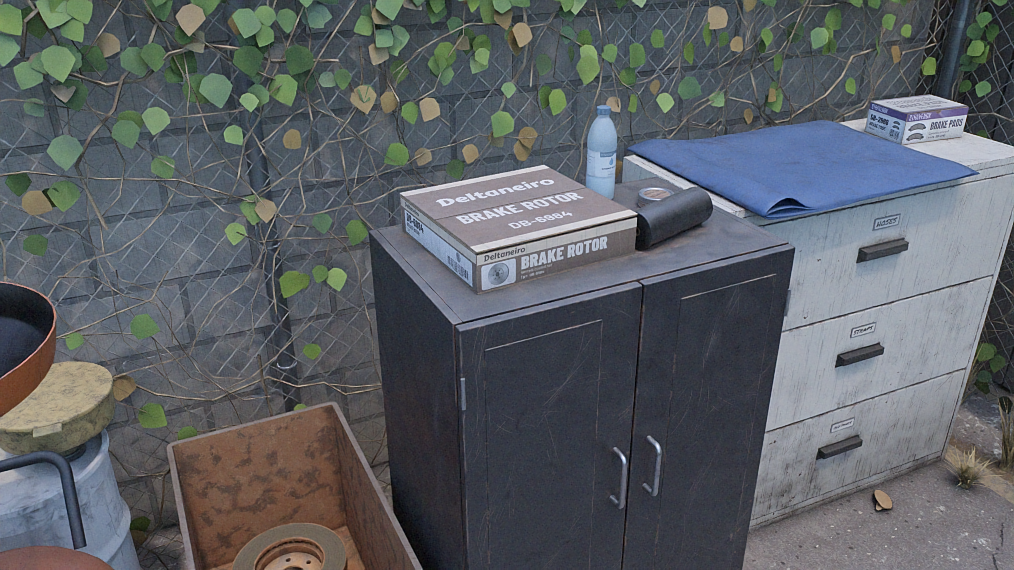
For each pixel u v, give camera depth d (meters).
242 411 2.466
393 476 1.955
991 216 2.329
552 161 2.575
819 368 2.290
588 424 1.550
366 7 1.914
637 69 2.571
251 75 1.849
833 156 2.257
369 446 2.721
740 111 2.817
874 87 2.735
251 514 2.260
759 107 2.534
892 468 2.666
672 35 2.575
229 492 2.201
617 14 2.462
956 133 2.408
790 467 2.426
